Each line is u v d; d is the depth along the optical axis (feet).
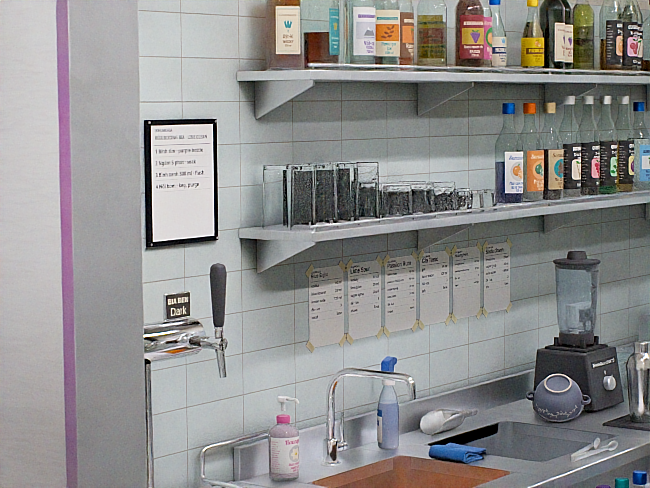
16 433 7.183
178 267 12.192
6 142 7.083
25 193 7.033
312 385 13.558
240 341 12.799
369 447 13.979
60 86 6.834
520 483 12.614
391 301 14.401
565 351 15.590
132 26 7.077
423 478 13.563
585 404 15.010
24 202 7.041
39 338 7.047
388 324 14.381
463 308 15.339
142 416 7.242
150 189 11.857
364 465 13.294
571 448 14.713
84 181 6.894
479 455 13.488
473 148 15.352
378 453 13.737
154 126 11.873
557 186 15.584
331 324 13.721
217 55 12.426
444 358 15.126
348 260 13.873
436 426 14.703
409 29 13.777
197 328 11.376
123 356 7.129
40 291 7.021
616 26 16.374
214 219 12.438
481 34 14.310
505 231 15.880
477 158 15.415
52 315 6.986
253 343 12.926
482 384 15.553
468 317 15.421
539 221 16.390
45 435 7.069
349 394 13.975
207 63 12.340
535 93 16.210
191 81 12.208
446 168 15.003
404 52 13.767
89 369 6.969
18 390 7.154
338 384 13.844
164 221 12.004
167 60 11.991
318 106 13.445
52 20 6.853
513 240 16.007
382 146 14.188
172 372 12.193
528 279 16.272
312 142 13.405
